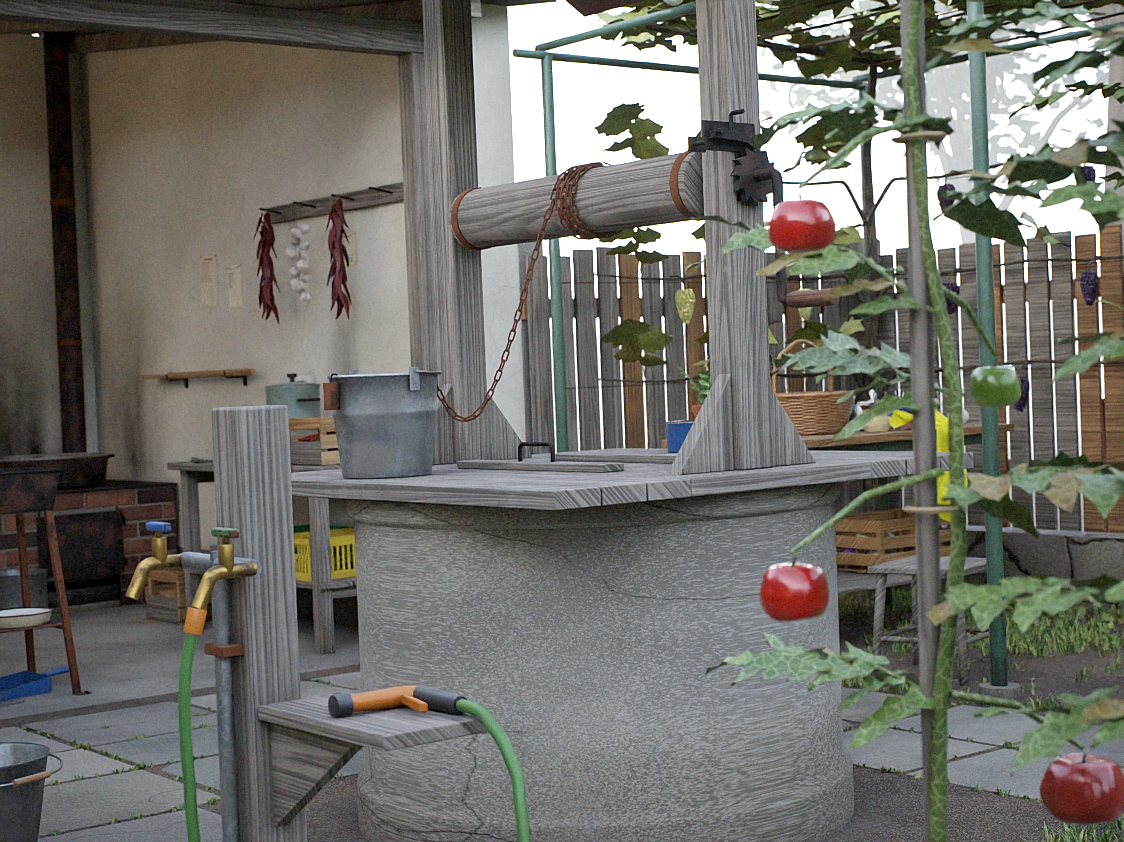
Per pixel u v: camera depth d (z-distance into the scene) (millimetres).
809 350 2153
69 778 4751
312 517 6766
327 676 6225
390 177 7134
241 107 8041
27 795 3743
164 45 8545
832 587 4006
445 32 4497
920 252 1952
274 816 2796
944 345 1945
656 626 3656
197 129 8374
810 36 7100
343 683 6068
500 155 6873
